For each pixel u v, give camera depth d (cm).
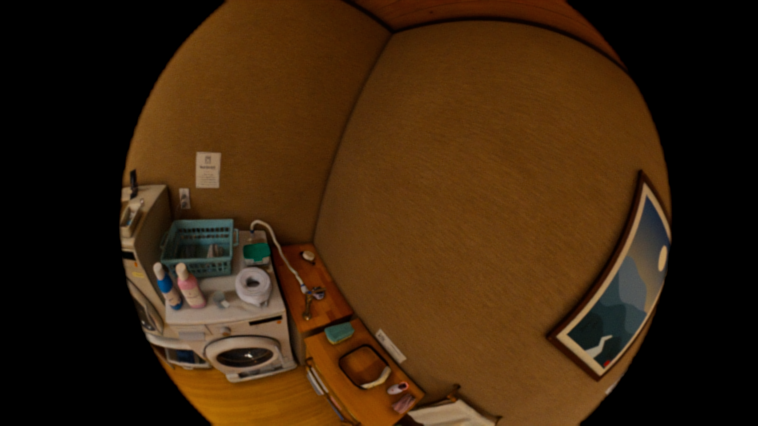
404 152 62.4
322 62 58.8
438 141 52.6
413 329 59.6
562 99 24.0
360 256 81.0
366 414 36.7
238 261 58.4
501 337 37.3
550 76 24.1
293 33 38.2
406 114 61.3
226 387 33.8
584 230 24.6
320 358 53.4
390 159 67.3
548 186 31.4
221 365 31.9
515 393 28.2
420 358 56.8
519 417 21.6
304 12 31.4
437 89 51.2
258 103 51.8
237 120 48.8
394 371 60.4
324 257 109.4
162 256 19.5
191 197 45.2
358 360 60.0
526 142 34.2
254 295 46.7
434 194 54.3
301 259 103.3
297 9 27.7
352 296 87.5
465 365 43.6
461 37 40.5
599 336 14.3
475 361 41.5
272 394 55.7
